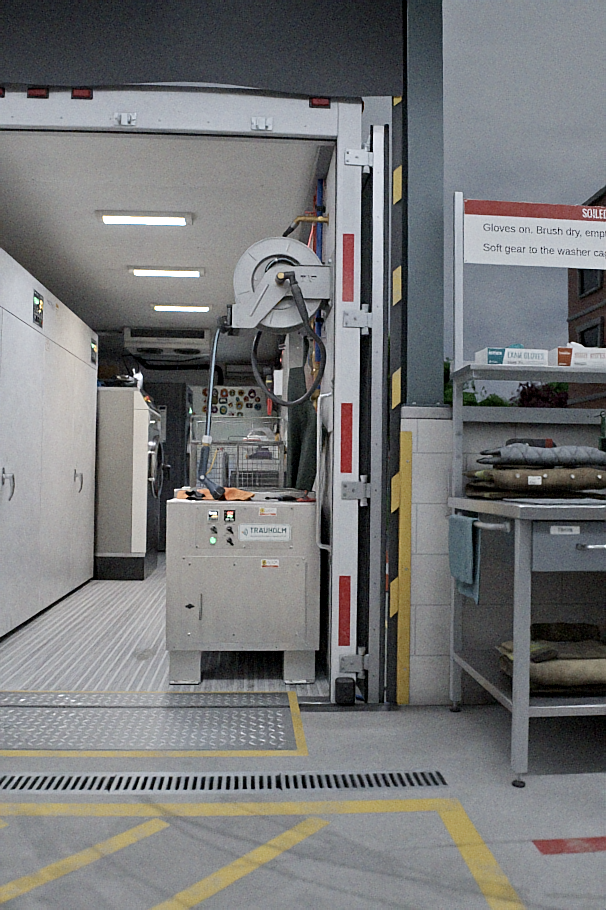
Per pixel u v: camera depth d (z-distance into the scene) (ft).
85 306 21.561
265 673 11.032
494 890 5.190
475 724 8.818
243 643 10.338
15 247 15.804
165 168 11.622
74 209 13.480
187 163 11.428
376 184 9.964
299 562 10.414
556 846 5.826
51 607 16.018
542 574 9.699
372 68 9.773
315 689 10.243
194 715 8.987
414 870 5.477
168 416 27.379
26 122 9.562
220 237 15.098
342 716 9.092
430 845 5.864
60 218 13.967
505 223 9.524
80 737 8.134
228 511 10.334
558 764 7.556
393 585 9.619
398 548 9.678
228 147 10.844
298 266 10.480
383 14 9.804
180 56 9.572
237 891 5.165
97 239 15.261
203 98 9.739
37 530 14.639
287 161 11.326
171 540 10.304
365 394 10.373
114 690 10.015
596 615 9.739
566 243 9.577
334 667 9.667
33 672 10.820
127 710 9.119
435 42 9.873
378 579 9.825
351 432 9.762
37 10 9.472
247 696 9.805
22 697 9.523
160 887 5.192
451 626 9.366
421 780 7.169
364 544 10.261
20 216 13.843
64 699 9.494
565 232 9.580
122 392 20.379
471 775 7.285
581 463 8.360
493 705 9.561
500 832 6.080
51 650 12.187
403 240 10.238
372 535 9.835
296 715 9.082
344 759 7.695
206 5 9.627
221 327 10.510
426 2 9.880
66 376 16.776
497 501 8.025
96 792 6.773
